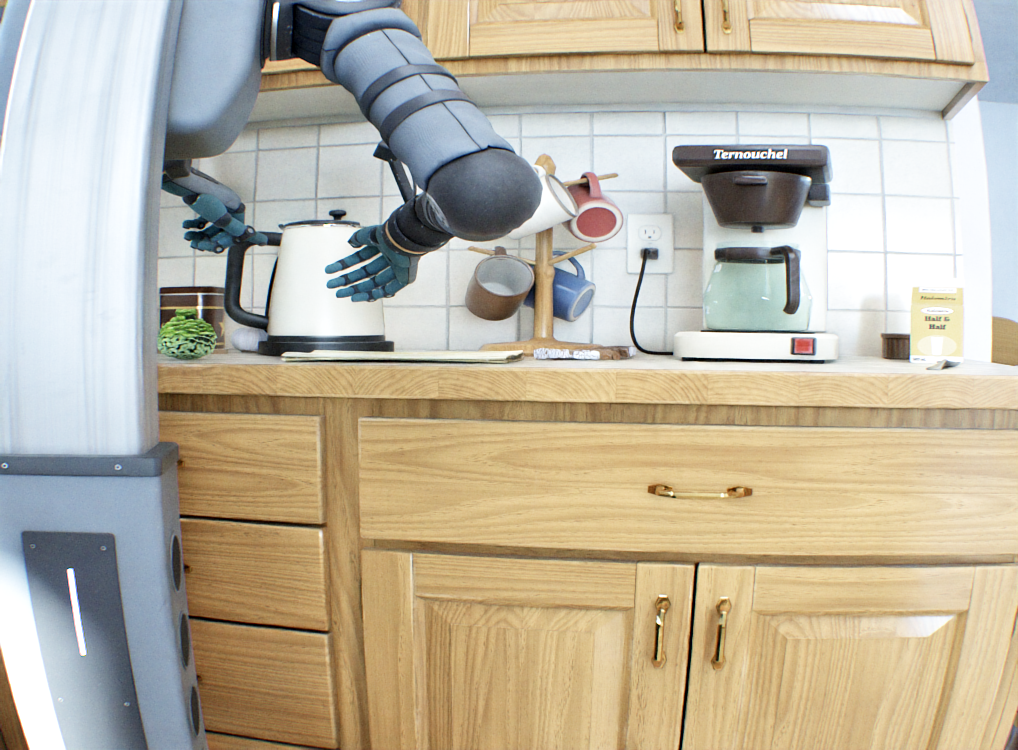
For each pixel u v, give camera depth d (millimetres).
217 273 1760
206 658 1152
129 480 669
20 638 663
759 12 1251
